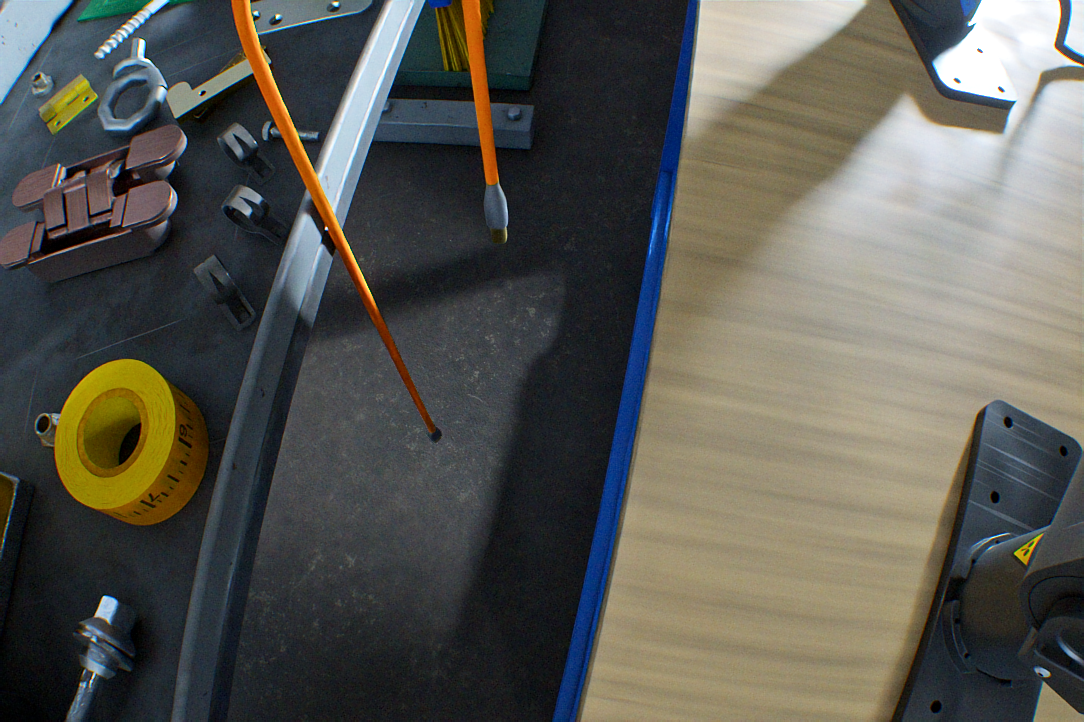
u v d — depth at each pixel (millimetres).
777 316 315
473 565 858
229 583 252
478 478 903
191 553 260
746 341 311
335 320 1004
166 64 383
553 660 807
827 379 301
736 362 307
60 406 289
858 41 395
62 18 428
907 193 343
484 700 790
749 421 295
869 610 259
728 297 320
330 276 1035
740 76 379
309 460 921
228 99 362
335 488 904
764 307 317
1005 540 248
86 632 219
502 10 1260
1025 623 190
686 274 325
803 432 292
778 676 252
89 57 398
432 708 787
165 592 254
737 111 367
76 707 207
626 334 977
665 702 251
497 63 1194
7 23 374
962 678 234
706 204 341
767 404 298
